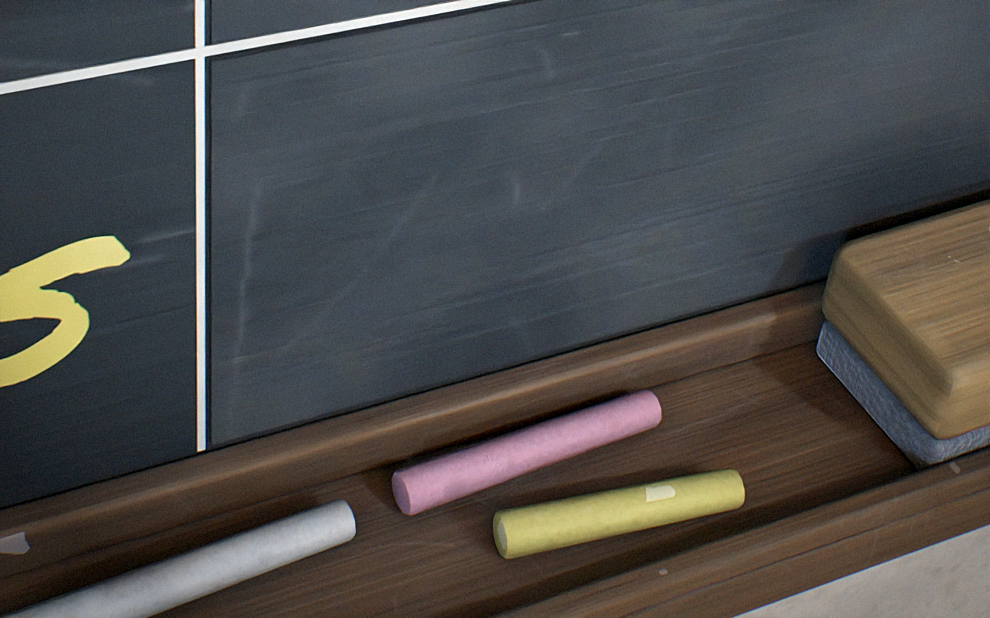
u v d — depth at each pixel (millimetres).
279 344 375
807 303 440
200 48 328
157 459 378
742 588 386
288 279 367
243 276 361
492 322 401
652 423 413
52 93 320
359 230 368
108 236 341
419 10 346
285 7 331
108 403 364
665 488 391
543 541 379
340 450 390
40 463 364
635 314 422
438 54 353
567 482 402
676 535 392
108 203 338
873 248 422
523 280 398
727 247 424
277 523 373
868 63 412
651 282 418
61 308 345
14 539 361
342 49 342
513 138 374
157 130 334
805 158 420
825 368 440
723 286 431
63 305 345
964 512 411
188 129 337
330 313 377
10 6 307
